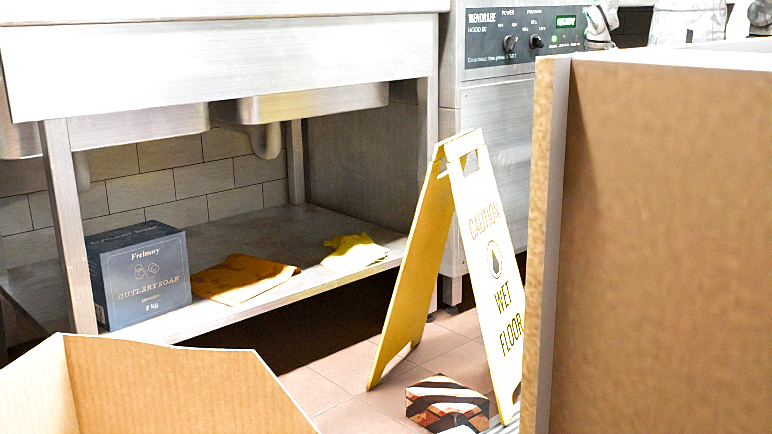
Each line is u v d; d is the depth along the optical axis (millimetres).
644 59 430
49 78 1142
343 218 2150
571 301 500
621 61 431
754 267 389
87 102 1190
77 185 1555
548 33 1978
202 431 1247
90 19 1159
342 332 1908
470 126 1831
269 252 1866
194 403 1231
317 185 2301
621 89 435
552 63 453
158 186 2046
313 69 1490
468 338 1863
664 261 434
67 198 1218
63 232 1225
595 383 496
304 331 1918
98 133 1332
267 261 1735
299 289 1622
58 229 1229
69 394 1271
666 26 1786
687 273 423
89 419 1297
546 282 498
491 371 1454
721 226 400
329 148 2211
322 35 1488
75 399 1290
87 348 1248
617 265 462
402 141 1955
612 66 437
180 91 1299
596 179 463
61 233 1224
